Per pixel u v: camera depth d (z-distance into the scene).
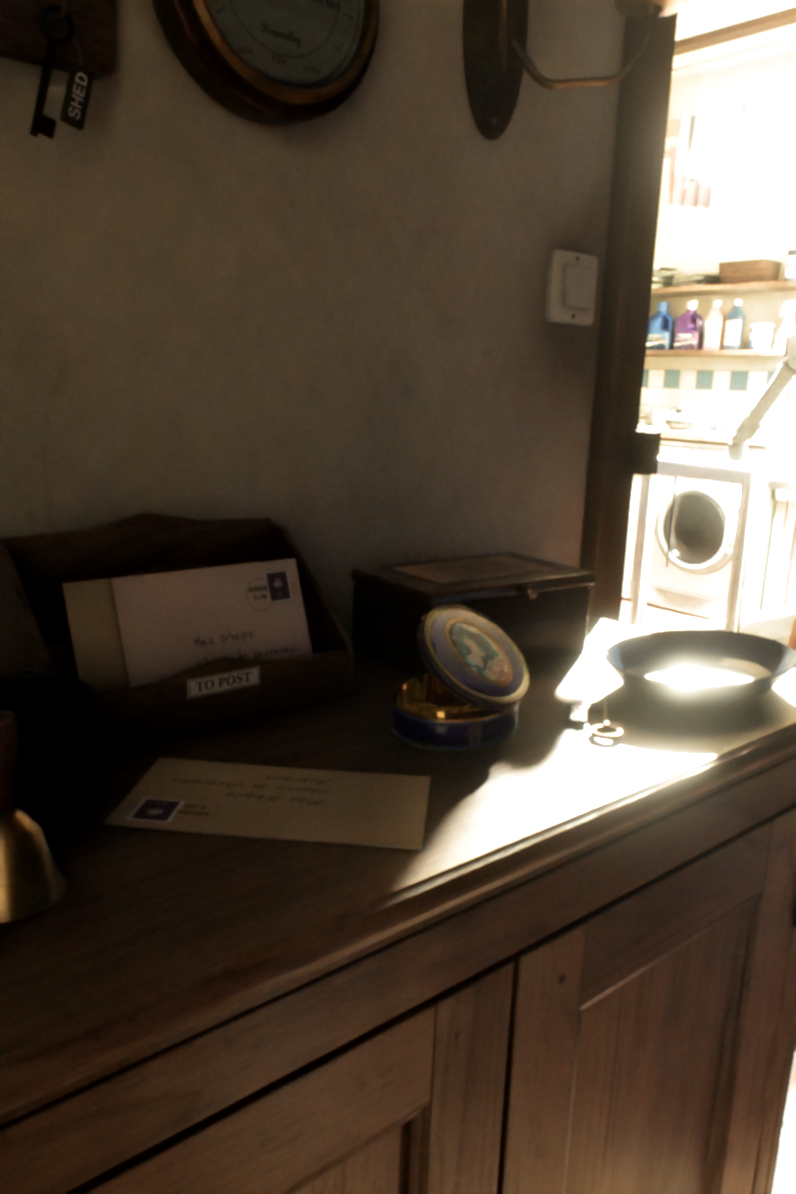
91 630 0.663
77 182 0.713
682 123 3.798
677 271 4.993
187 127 0.760
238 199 0.802
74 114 0.663
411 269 0.939
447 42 0.912
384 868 0.512
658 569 4.690
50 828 0.526
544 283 1.067
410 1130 0.568
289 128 0.820
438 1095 0.570
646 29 0.926
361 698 0.784
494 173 0.985
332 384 0.904
